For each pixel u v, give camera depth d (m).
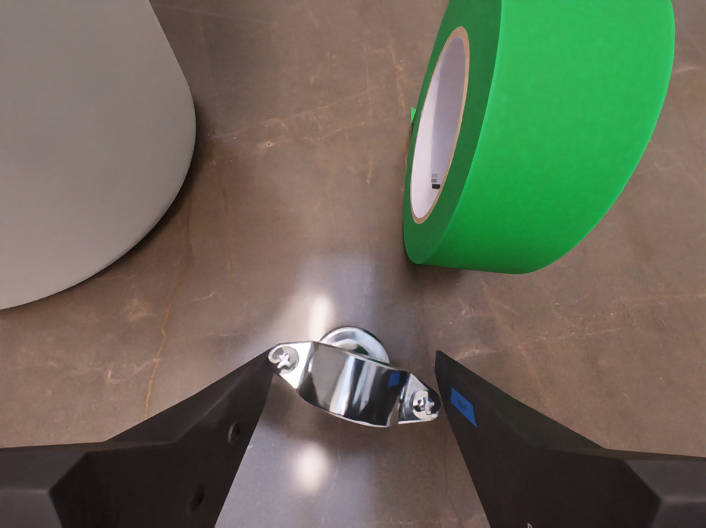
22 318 0.164
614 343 0.177
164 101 0.148
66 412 0.153
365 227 0.190
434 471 0.154
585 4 0.076
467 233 0.101
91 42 0.103
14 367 0.157
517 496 0.069
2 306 0.147
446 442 0.158
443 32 0.136
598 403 0.167
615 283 0.188
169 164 0.162
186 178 0.193
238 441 0.091
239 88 0.215
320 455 0.153
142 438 0.065
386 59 0.229
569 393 0.168
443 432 0.159
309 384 0.099
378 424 0.093
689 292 0.188
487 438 0.081
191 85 0.213
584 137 0.080
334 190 0.196
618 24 0.076
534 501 0.064
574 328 0.178
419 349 0.170
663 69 0.076
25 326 0.163
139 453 0.055
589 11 0.076
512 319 0.178
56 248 0.130
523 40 0.075
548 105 0.078
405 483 0.151
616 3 0.077
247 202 0.190
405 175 0.202
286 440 0.154
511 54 0.075
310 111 0.212
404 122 0.214
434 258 0.120
